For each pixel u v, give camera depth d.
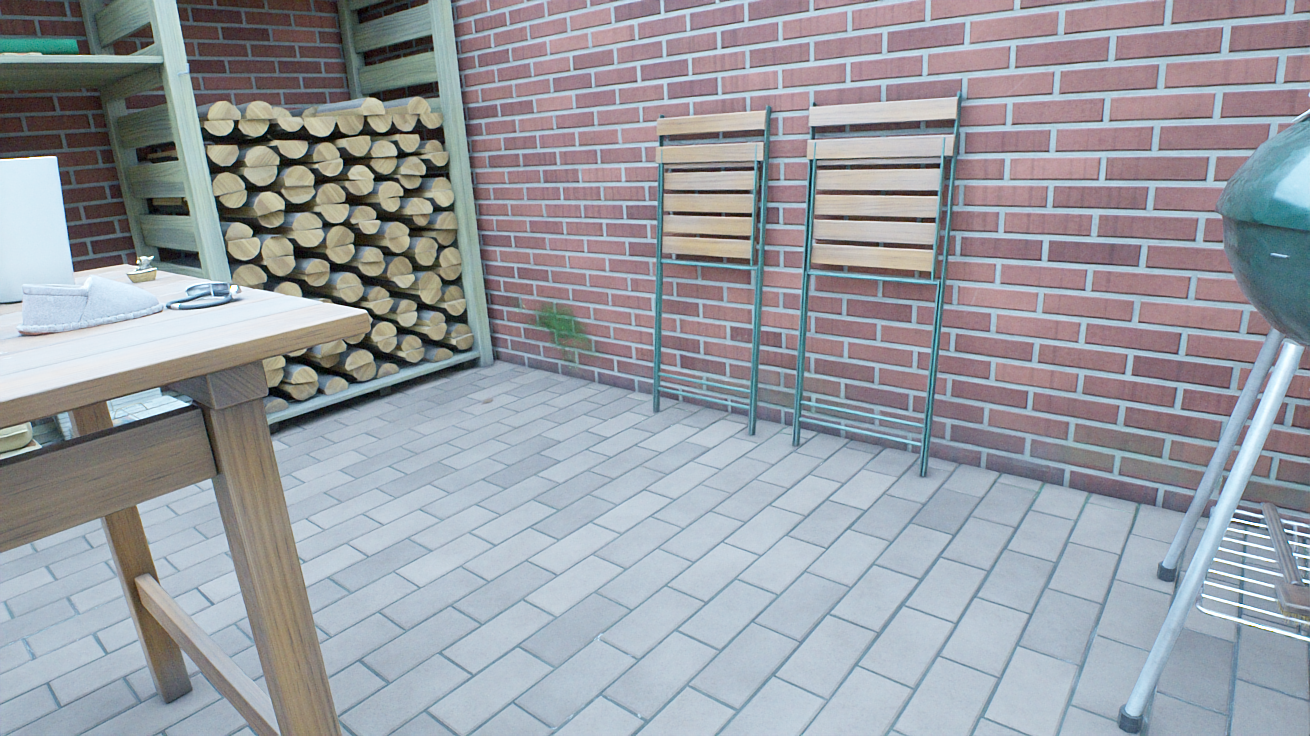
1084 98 1.552
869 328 2.018
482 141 2.853
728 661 1.269
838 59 1.877
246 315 0.702
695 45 2.136
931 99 1.725
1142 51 1.462
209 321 0.686
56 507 0.563
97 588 1.590
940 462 1.958
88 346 0.619
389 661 1.318
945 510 1.715
